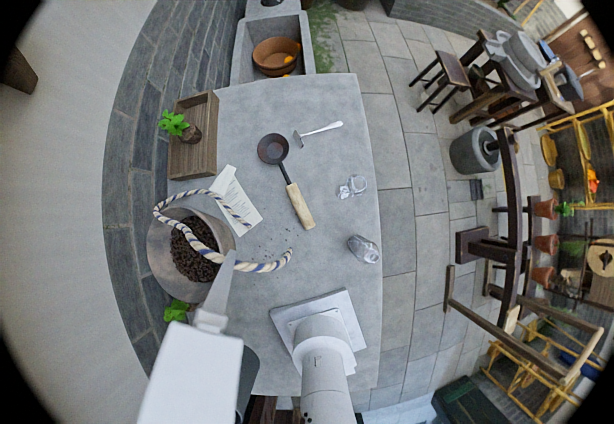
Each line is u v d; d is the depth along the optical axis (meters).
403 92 1.167
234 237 0.360
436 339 1.108
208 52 0.526
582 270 0.628
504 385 0.741
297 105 0.368
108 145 0.204
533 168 1.152
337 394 0.159
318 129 0.357
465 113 0.968
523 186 1.146
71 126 0.125
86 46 0.106
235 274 0.358
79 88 0.122
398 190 1.145
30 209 0.072
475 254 0.978
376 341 0.352
